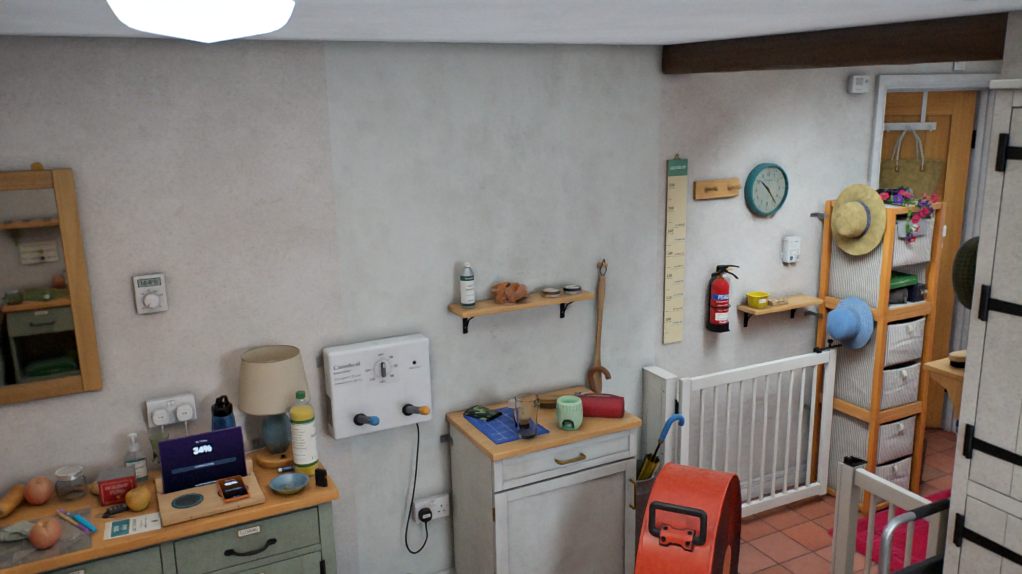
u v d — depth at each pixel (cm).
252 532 249.7
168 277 266.5
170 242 264.7
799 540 373.5
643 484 343.2
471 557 318.7
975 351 201.2
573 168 329.0
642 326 361.0
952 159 455.7
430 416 310.1
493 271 321.2
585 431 303.9
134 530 236.2
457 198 308.1
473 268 316.9
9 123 238.6
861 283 381.2
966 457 205.5
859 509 397.0
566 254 335.4
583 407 316.6
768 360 401.3
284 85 271.5
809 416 423.0
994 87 187.9
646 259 354.8
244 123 268.1
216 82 261.8
